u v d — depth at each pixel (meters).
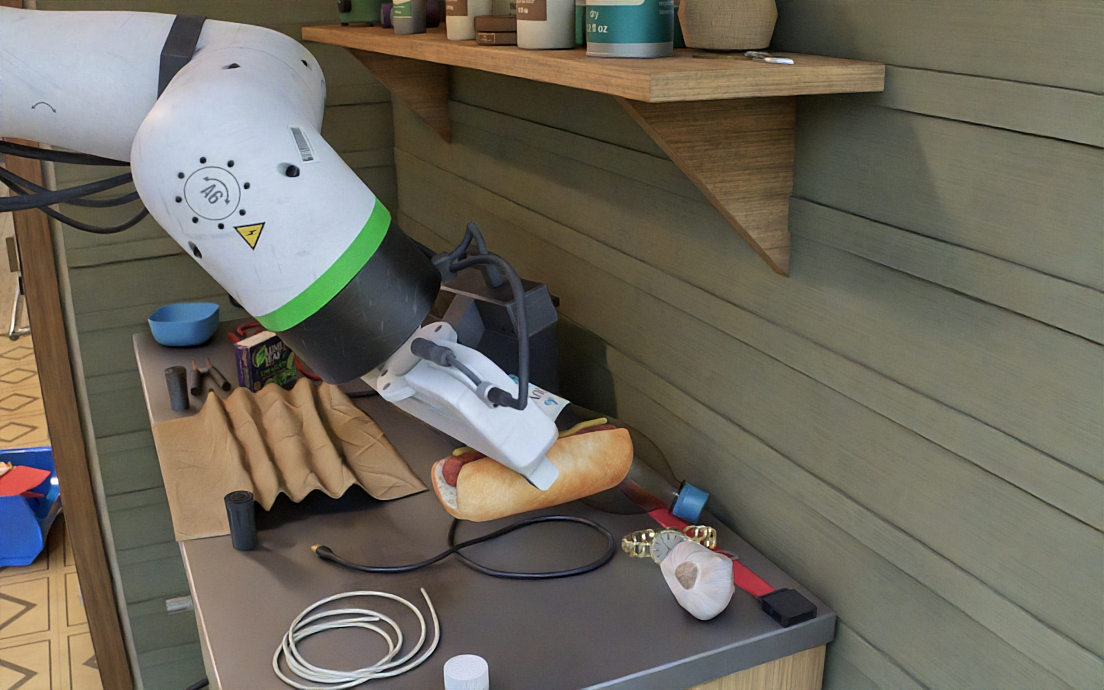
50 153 0.746
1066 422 0.656
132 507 1.953
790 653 0.895
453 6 1.077
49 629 2.375
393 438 1.272
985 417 0.723
